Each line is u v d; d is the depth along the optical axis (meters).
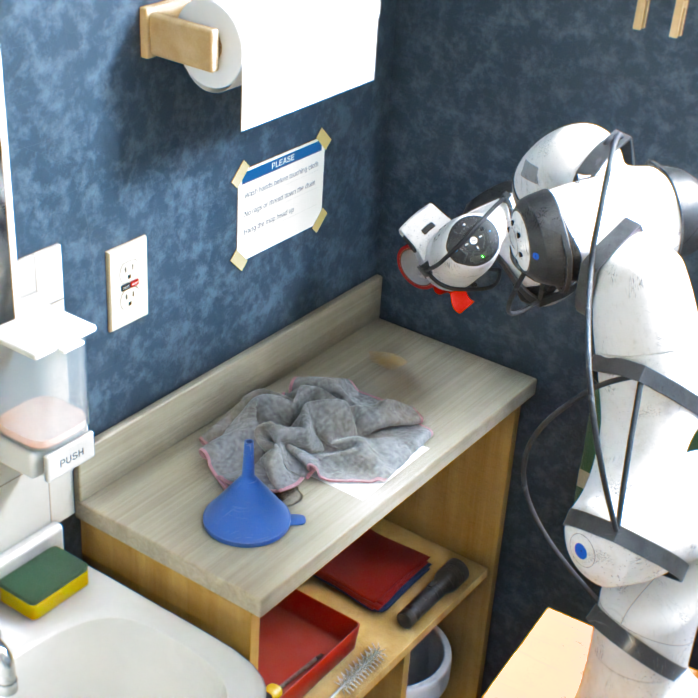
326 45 1.659
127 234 1.677
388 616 2.180
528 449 1.516
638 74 1.822
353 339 2.188
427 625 2.167
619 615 1.487
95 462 1.753
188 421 1.896
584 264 1.393
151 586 1.750
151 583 1.747
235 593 1.632
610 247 1.397
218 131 1.758
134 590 1.777
